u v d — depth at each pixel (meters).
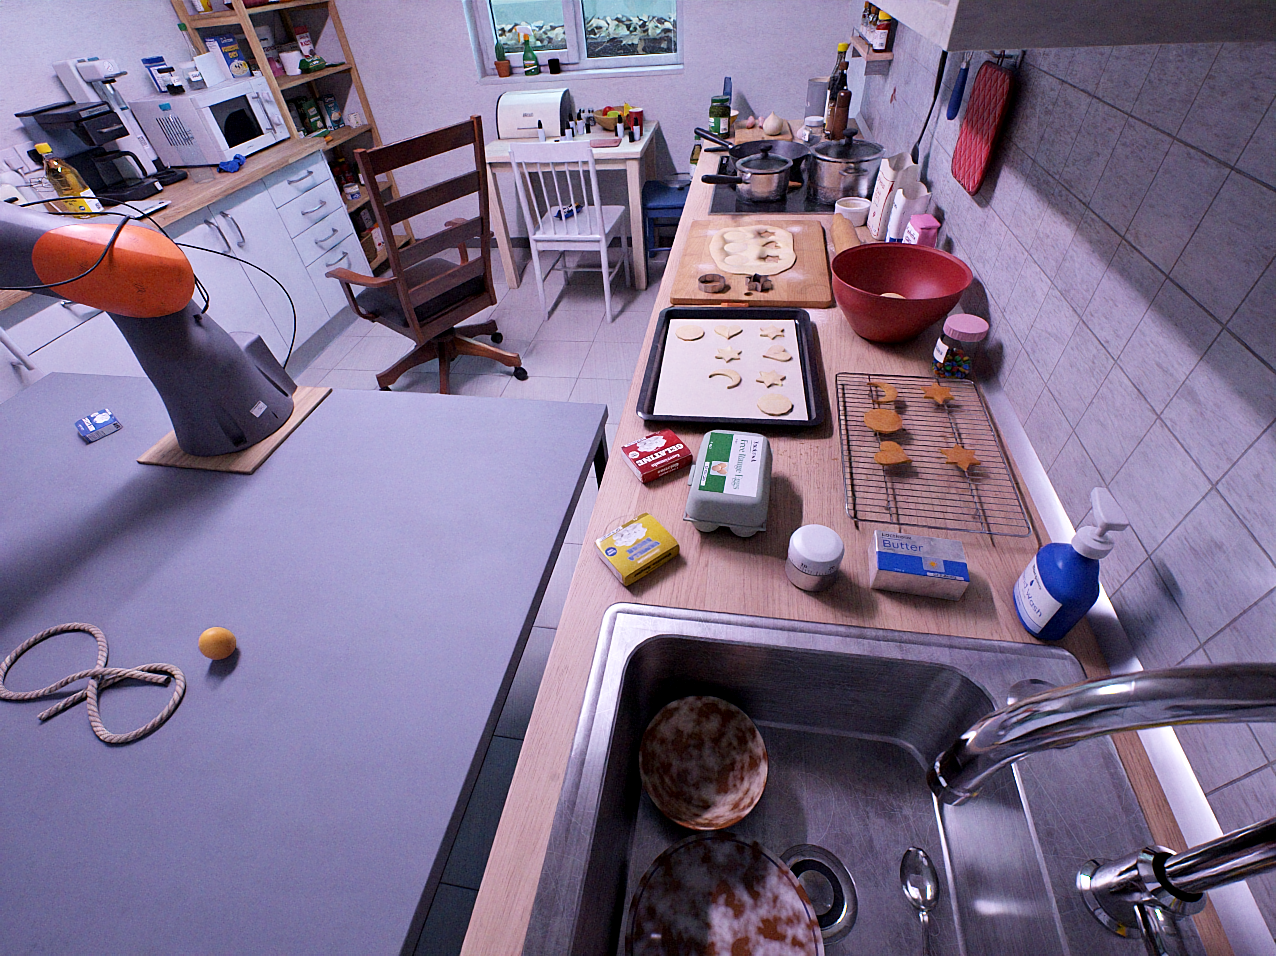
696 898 0.589
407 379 2.749
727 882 0.597
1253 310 0.449
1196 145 0.517
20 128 2.007
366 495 1.056
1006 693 0.559
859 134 2.072
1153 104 0.577
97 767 0.717
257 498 1.071
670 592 0.677
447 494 1.043
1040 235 0.793
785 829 0.635
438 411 1.235
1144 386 0.569
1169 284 0.543
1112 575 0.598
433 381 2.719
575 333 2.958
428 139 1.860
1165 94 0.561
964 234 1.074
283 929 0.581
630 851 0.630
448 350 2.575
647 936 0.562
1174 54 0.550
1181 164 0.535
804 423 0.853
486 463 1.098
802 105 3.029
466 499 1.030
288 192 2.614
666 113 3.163
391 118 3.416
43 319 1.712
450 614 0.852
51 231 0.846
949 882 0.588
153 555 0.982
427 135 1.850
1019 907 0.476
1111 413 0.618
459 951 1.149
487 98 3.255
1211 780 0.457
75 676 0.786
